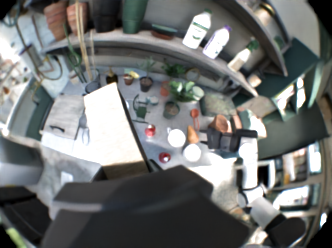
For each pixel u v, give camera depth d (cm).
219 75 59.4
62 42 15.3
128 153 9.3
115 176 8.6
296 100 26.0
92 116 9.3
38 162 53.0
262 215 8.9
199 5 18.2
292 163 94.2
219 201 119.2
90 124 9.1
